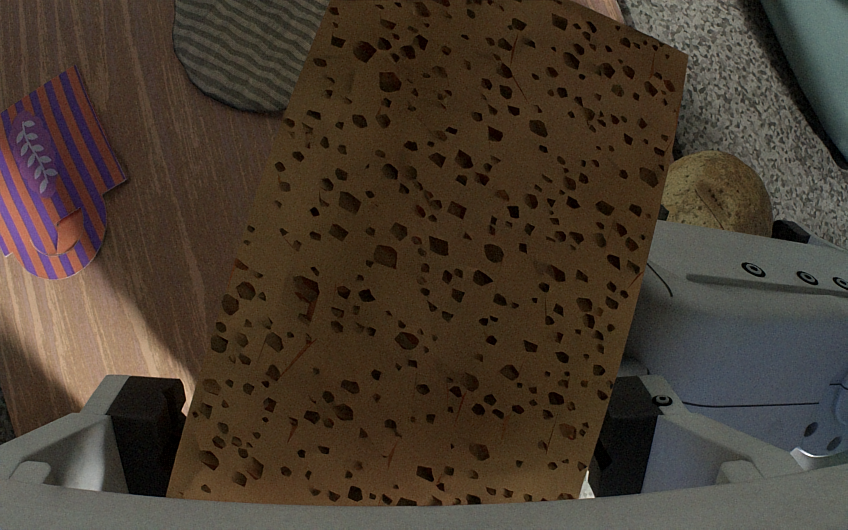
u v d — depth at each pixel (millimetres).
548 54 113
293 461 102
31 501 68
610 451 112
